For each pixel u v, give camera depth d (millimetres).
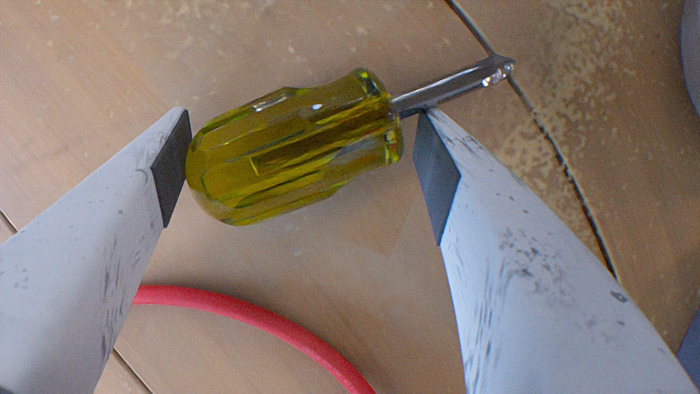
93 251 81
